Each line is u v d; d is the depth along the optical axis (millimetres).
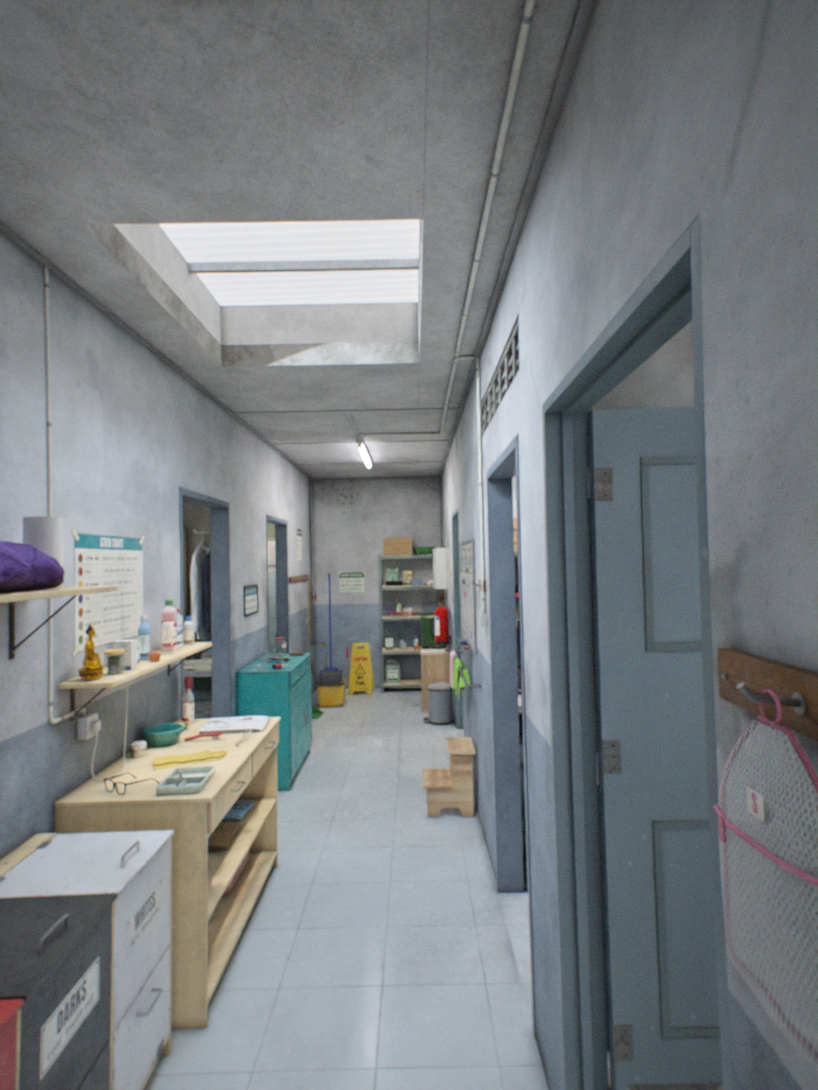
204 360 3504
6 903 1800
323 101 1572
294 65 1460
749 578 742
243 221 2102
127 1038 1911
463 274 2515
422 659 7028
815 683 599
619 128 1168
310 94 1548
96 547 2695
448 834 3891
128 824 2360
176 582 3587
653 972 1769
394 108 1599
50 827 2341
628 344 1276
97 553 2702
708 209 829
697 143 860
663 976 1766
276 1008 2430
